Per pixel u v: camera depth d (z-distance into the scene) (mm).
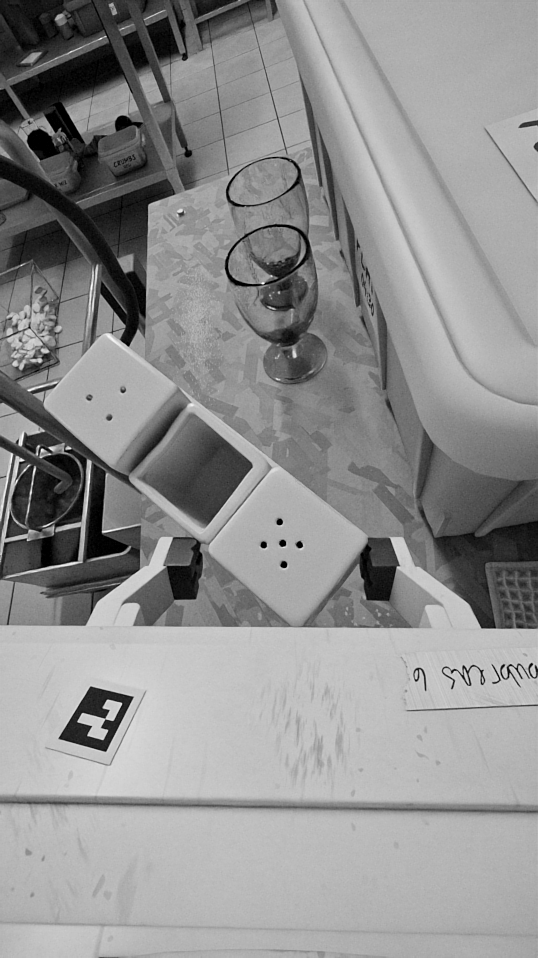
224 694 88
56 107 1796
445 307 151
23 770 76
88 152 1830
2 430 1590
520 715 83
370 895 63
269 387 444
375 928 60
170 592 140
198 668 93
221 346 487
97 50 2966
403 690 88
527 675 90
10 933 59
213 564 375
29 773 76
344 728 82
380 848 68
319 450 397
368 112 215
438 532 317
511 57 222
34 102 2970
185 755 78
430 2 268
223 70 2414
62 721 83
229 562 135
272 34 2450
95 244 502
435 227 169
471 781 74
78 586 1017
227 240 569
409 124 218
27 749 79
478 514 269
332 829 70
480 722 82
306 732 81
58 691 89
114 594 122
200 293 537
